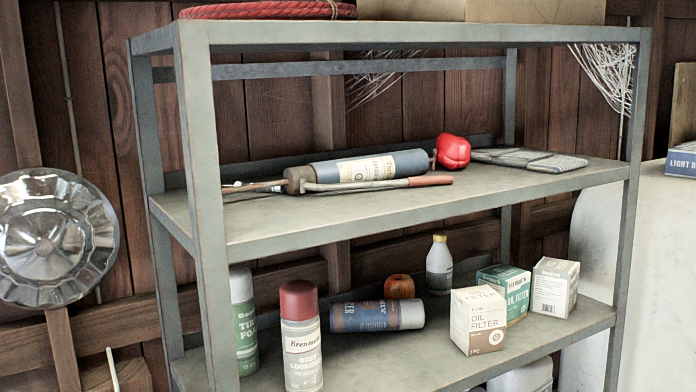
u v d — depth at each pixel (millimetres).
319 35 721
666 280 1256
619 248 1218
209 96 662
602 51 1761
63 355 1010
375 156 1025
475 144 1416
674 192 1290
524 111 1506
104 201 983
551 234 1805
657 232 1269
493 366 1029
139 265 1141
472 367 1025
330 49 1034
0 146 972
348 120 1332
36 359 1028
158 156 995
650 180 1369
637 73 1119
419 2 947
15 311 1035
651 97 1798
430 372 1014
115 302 1110
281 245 752
